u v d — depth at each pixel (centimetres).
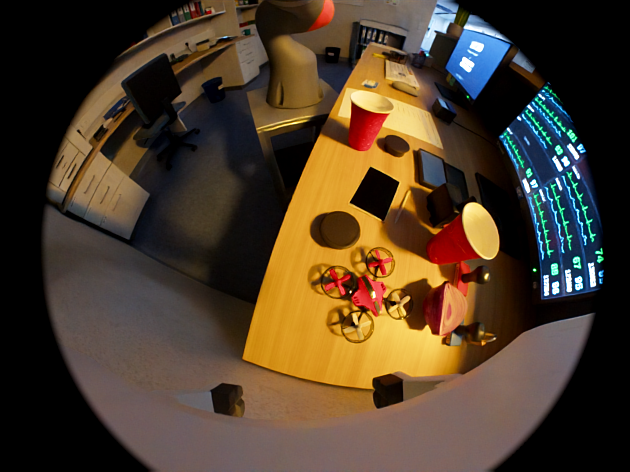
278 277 24.5
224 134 130.5
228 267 97.8
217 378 14.1
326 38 164.0
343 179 29.7
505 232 28.3
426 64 66.8
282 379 19.5
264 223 106.7
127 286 23.6
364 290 21.8
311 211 27.6
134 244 96.2
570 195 9.1
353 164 30.9
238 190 112.7
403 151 30.3
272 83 43.5
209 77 133.2
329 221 24.9
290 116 49.6
